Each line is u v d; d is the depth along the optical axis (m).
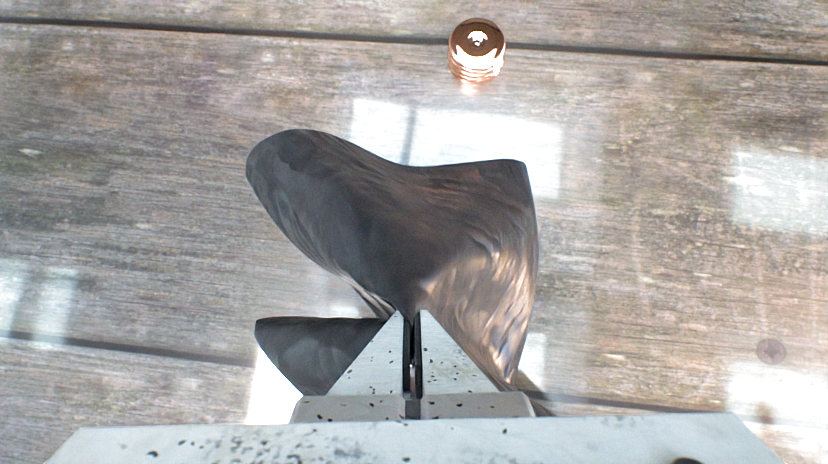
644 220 0.340
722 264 0.332
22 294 0.363
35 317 0.360
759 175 0.340
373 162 0.265
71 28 0.398
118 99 0.384
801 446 0.310
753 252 0.331
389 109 0.367
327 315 0.345
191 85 0.382
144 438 0.076
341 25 0.381
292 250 0.354
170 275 0.358
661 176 0.344
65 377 0.351
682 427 0.078
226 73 0.381
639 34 0.363
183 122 0.377
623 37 0.363
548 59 0.364
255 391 0.340
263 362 0.343
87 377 0.350
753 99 0.349
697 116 0.349
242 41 0.385
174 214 0.365
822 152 0.339
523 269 0.277
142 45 0.390
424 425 0.079
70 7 0.401
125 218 0.367
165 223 0.365
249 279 0.353
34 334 0.358
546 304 0.335
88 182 0.374
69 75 0.391
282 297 0.349
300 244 0.227
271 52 0.381
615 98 0.356
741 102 0.349
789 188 0.337
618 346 0.328
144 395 0.345
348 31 0.380
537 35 0.368
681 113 0.351
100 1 0.400
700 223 0.337
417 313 0.148
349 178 0.217
